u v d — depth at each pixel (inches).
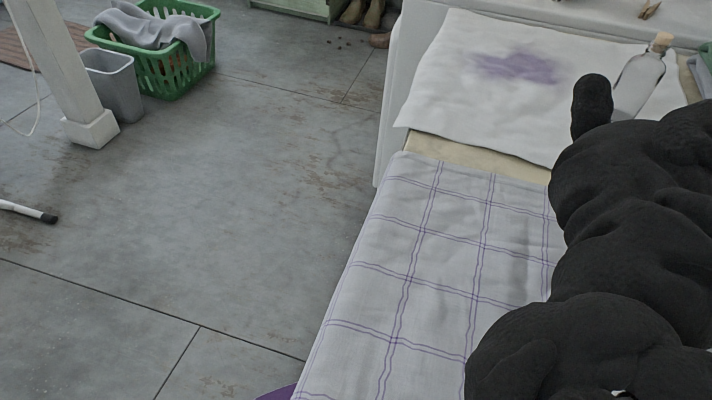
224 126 73.92
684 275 8.73
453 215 15.48
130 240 56.34
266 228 59.29
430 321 12.53
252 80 84.36
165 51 69.06
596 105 12.41
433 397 11.07
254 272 54.31
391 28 103.97
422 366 11.60
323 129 75.36
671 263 8.83
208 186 63.95
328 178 66.97
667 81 23.20
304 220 60.76
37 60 58.29
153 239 56.70
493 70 22.61
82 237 56.14
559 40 25.69
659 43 17.78
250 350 47.45
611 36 27.44
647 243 8.96
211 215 60.18
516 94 21.27
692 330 8.44
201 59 74.03
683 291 8.38
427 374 11.46
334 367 11.31
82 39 89.61
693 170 9.84
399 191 15.91
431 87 21.09
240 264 54.98
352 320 12.26
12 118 71.37
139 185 63.10
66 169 64.26
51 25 55.57
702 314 8.51
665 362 7.20
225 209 61.12
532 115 20.15
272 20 102.64
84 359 45.62
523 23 28.41
